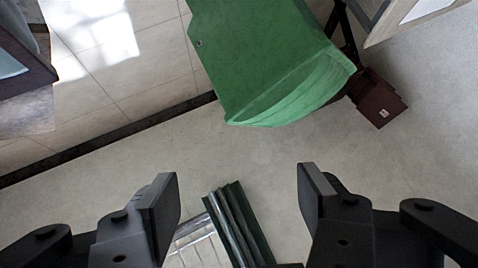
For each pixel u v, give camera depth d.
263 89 1.233
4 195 2.392
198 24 1.456
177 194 0.137
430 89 1.927
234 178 2.498
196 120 2.642
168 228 0.118
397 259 0.088
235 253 2.226
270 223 2.400
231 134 2.615
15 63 0.587
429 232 0.079
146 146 2.554
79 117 2.200
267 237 2.368
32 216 2.352
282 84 1.223
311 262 0.060
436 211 0.085
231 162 2.539
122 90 2.143
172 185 0.129
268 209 2.432
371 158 2.597
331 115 2.705
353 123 2.689
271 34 1.235
